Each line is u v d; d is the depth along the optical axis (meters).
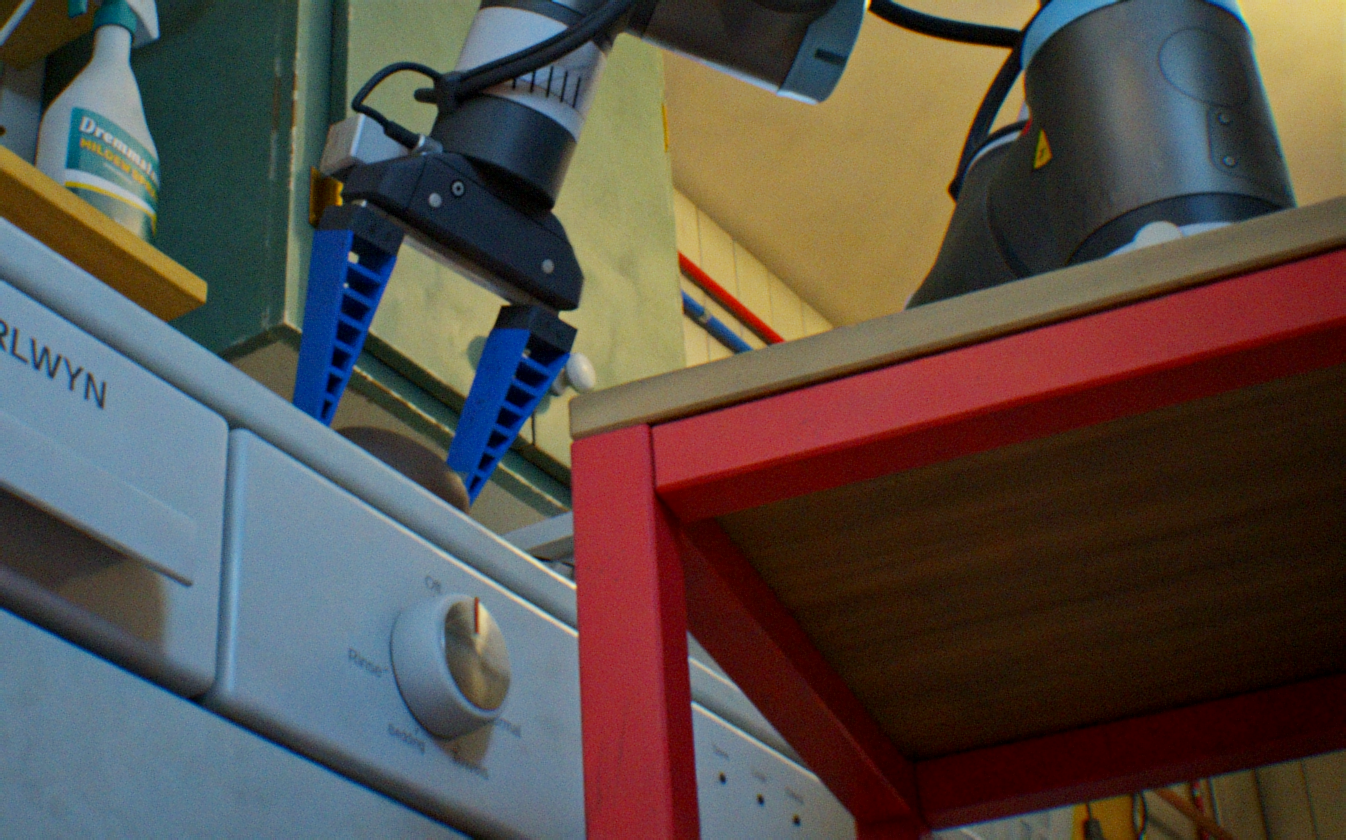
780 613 0.812
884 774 0.892
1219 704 0.891
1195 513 0.777
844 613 0.830
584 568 0.700
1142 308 0.668
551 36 1.002
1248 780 4.170
